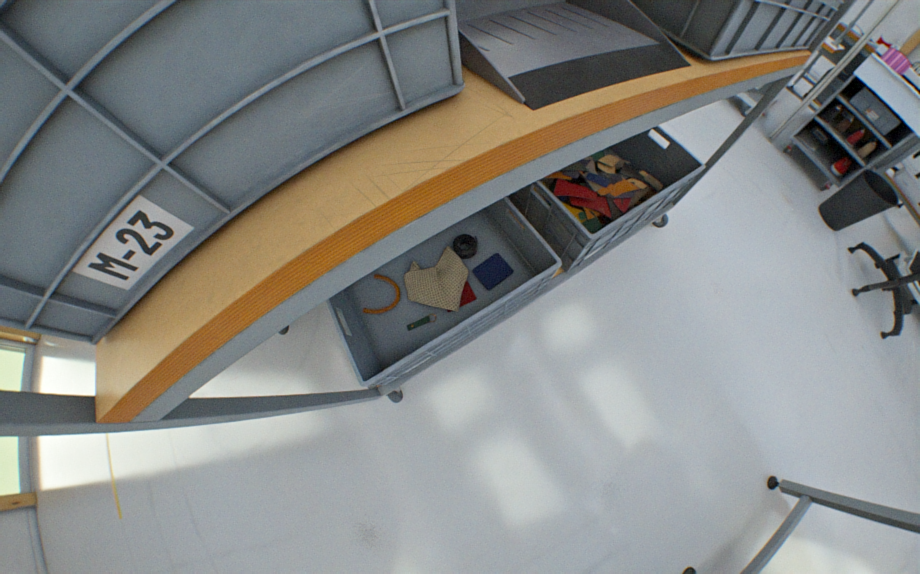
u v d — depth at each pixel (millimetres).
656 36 189
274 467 753
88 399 103
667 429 718
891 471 459
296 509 702
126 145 69
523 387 805
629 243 948
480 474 726
